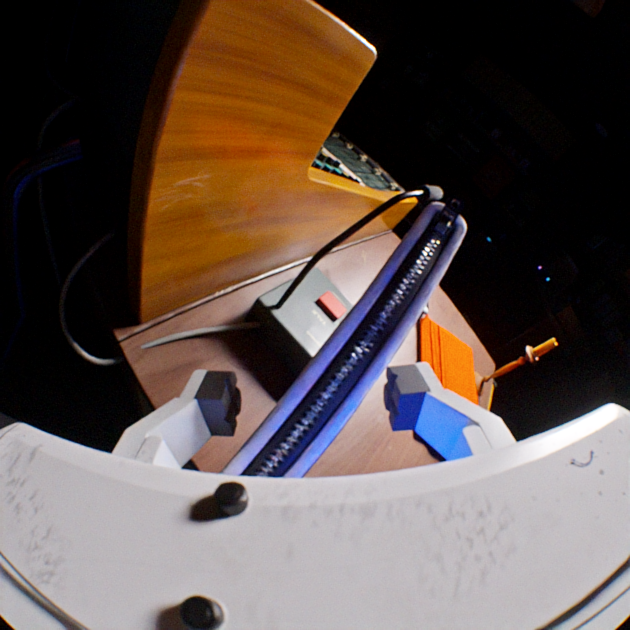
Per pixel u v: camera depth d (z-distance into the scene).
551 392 1.075
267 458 0.071
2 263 0.614
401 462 0.293
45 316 0.684
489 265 3.277
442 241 0.096
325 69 0.116
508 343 1.744
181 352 0.234
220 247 0.220
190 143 0.112
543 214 2.527
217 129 0.115
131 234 0.154
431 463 0.315
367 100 2.954
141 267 0.165
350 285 0.426
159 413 0.066
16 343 0.566
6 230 0.169
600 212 1.959
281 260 0.345
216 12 0.056
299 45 0.092
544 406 1.045
